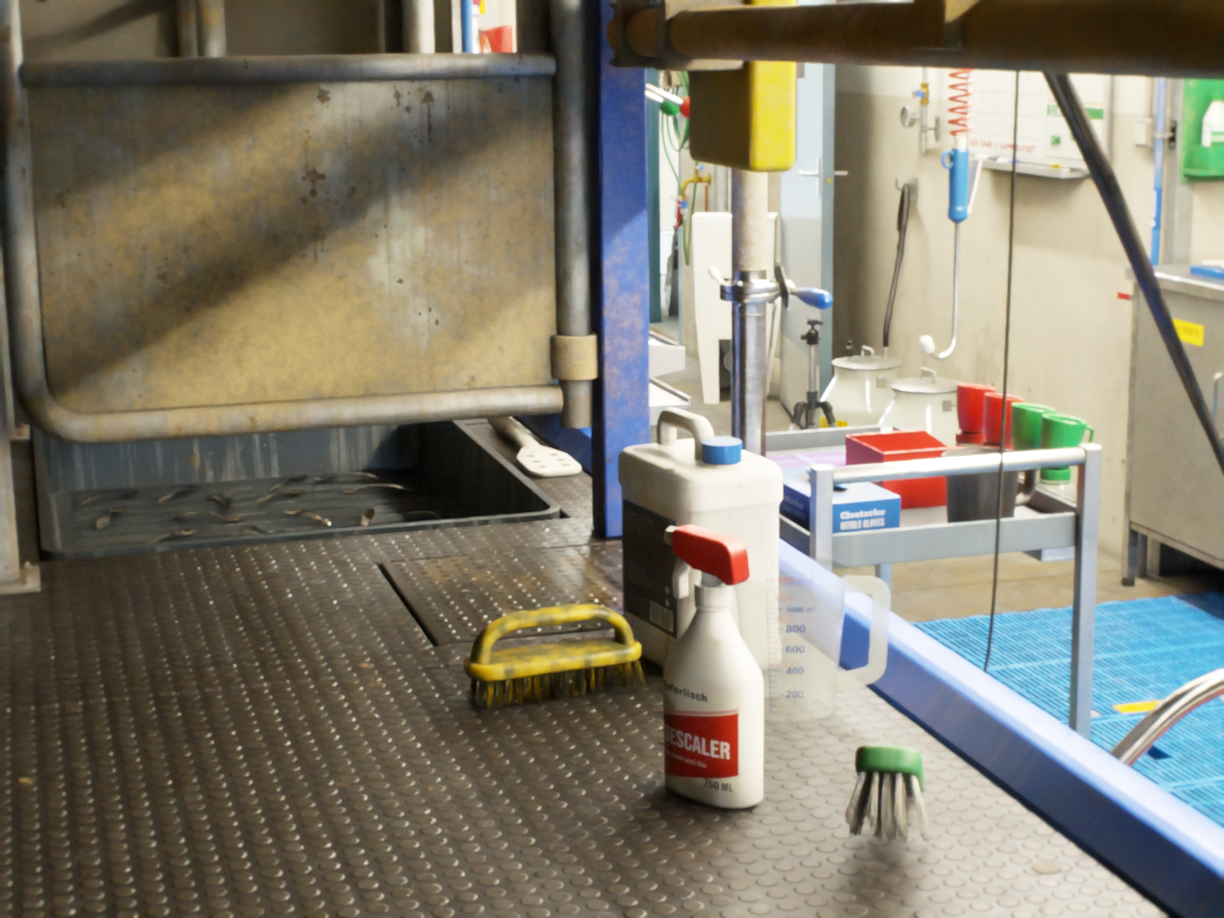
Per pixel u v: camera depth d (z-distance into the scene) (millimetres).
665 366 3473
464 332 2787
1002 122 6516
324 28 4859
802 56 2070
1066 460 2900
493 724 2120
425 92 2706
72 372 2650
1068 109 2105
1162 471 5488
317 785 1957
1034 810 1875
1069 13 1536
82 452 3793
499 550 2819
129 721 2144
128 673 2304
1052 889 1701
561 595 2594
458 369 2795
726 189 9252
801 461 3443
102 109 2595
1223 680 2171
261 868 1766
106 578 2703
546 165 2772
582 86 2745
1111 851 1752
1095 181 2143
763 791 1926
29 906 1696
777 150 2499
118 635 2449
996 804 1886
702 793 1891
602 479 2860
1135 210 5804
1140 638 5264
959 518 2967
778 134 2495
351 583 2663
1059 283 6259
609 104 2746
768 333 8441
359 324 2744
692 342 9744
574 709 2163
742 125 2510
